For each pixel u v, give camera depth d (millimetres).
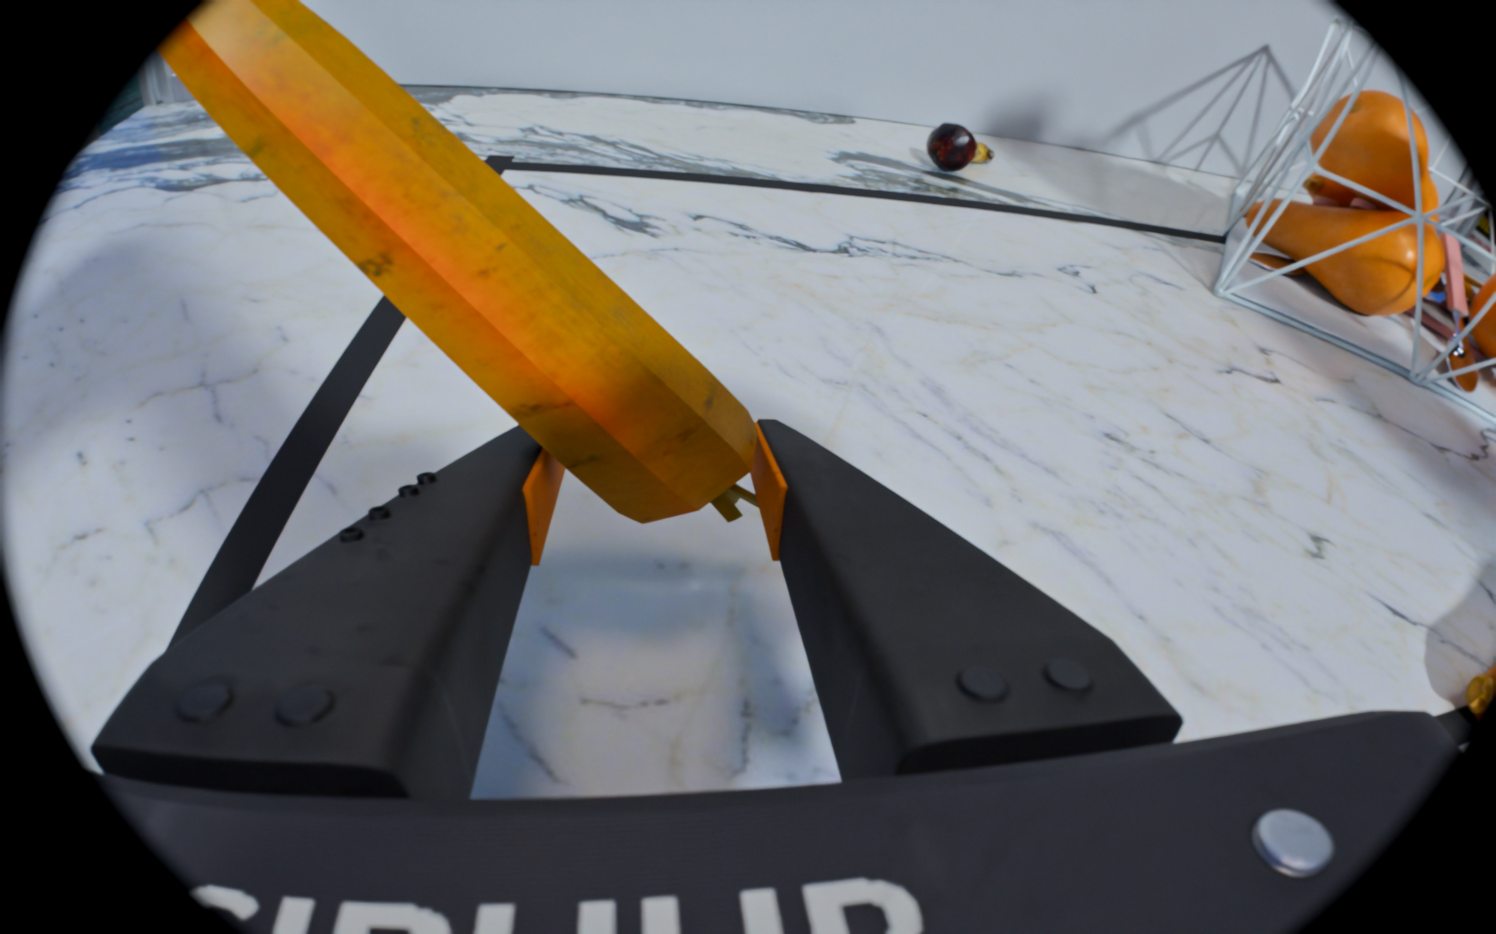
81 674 128
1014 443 229
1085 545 198
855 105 473
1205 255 381
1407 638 185
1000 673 60
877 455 216
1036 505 208
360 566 71
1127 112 478
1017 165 449
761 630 165
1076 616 70
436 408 207
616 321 94
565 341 90
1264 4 400
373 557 73
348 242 76
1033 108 476
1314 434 259
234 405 196
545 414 96
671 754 140
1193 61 442
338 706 50
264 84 61
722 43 432
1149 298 325
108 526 158
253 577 155
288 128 64
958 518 200
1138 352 285
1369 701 167
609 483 108
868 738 61
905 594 73
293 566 70
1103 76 455
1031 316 294
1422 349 328
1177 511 214
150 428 185
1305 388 285
